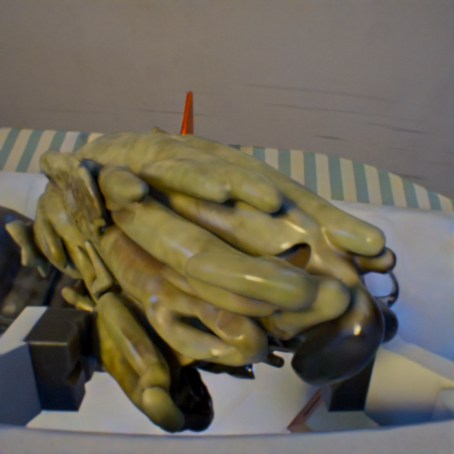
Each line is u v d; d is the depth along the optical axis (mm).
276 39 445
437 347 340
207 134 589
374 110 526
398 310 356
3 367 70
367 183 433
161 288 71
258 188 60
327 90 504
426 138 562
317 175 433
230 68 485
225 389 312
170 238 64
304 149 603
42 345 75
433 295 366
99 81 511
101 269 102
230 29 438
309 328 62
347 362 55
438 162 604
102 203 89
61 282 212
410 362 73
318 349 58
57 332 79
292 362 63
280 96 518
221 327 62
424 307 359
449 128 540
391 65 462
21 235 136
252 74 491
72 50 469
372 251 56
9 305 190
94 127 588
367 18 412
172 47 462
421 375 71
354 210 409
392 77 477
